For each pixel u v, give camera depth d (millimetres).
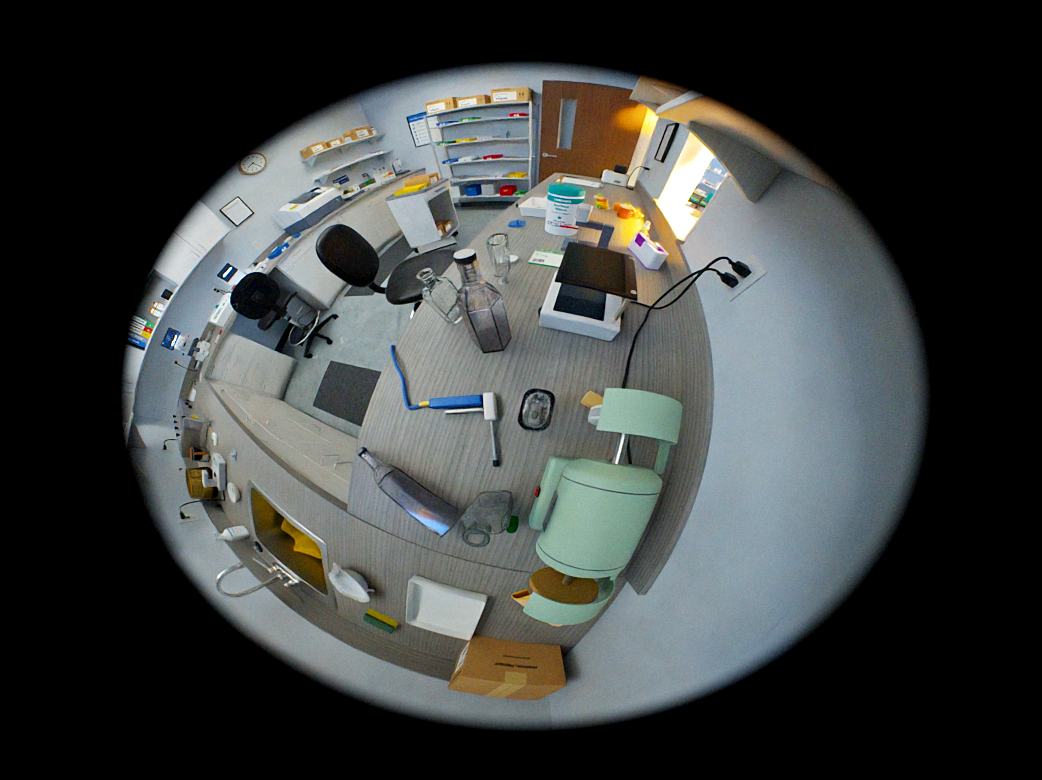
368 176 993
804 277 97
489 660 140
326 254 415
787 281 129
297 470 401
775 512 113
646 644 102
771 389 181
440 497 342
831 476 63
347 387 1331
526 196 642
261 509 321
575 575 155
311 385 1343
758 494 152
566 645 214
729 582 103
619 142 630
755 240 159
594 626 238
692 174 293
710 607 92
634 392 200
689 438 331
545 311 368
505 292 452
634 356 412
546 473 314
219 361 549
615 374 401
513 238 518
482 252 497
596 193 688
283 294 866
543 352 412
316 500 322
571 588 181
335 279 1412
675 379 400
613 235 538
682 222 455
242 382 802
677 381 399
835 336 75
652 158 445
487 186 1526
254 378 919
